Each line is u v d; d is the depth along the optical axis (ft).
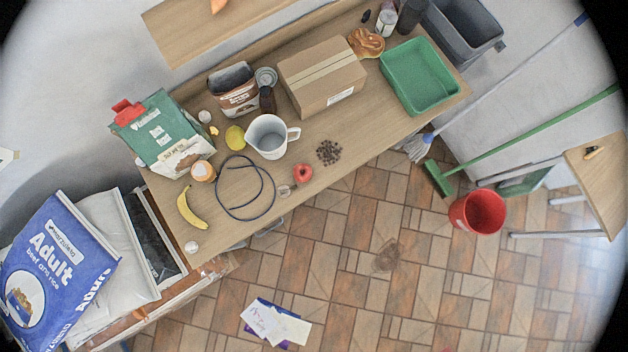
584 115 3.142
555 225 6.243
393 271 6.120
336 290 6.065
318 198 6.360
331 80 3.317
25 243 2.803
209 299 6.042
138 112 2.611
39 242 2.808
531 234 5.497
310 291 6.064
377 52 3.696
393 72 3.758
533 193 6.361
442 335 5.906
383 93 3.727
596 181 3.744
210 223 3.480
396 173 6.440
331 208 6.326
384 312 5.992
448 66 3.789
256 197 3.507
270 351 5.879
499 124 4.622
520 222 6.261
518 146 4.488
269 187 3.545
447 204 6.331
